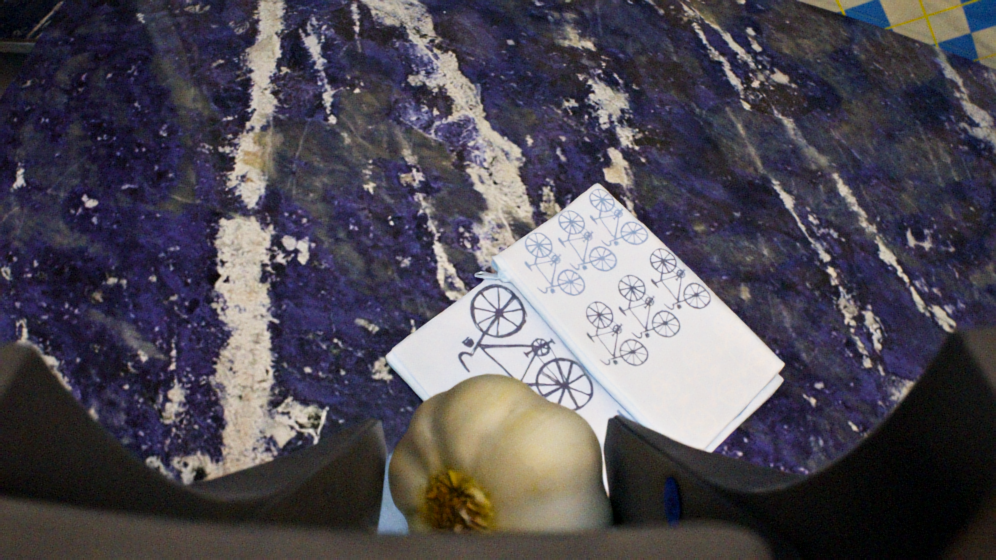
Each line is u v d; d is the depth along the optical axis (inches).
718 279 19.45
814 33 24.43
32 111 21.21
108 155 20.44
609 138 21.42
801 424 17.66
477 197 20.24
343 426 17.17
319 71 22.13
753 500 2.73
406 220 19.80
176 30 22.91
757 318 18.98
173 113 21.22
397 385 17.71
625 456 4.97
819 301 19.31
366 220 19.75
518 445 5.02
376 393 17.59
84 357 17.51
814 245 20.14
